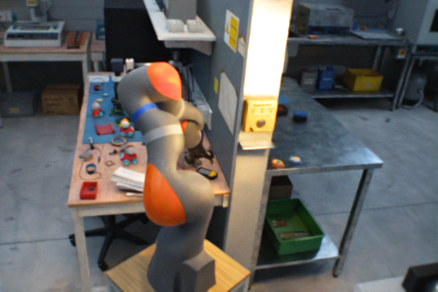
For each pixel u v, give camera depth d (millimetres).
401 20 4901
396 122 4705
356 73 5112
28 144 3667
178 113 1567
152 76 1355
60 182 3186
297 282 2448
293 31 4549
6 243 2554
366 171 2118
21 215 2804
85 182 1854
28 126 3973
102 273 2403
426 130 4568
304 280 2466
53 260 2462
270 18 1519
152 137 1322
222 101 1997
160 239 1387
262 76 1631
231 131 1859
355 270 2566
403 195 3362
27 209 2866
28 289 2254
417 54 4795
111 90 2927
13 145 3632
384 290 427
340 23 4375
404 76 5146
